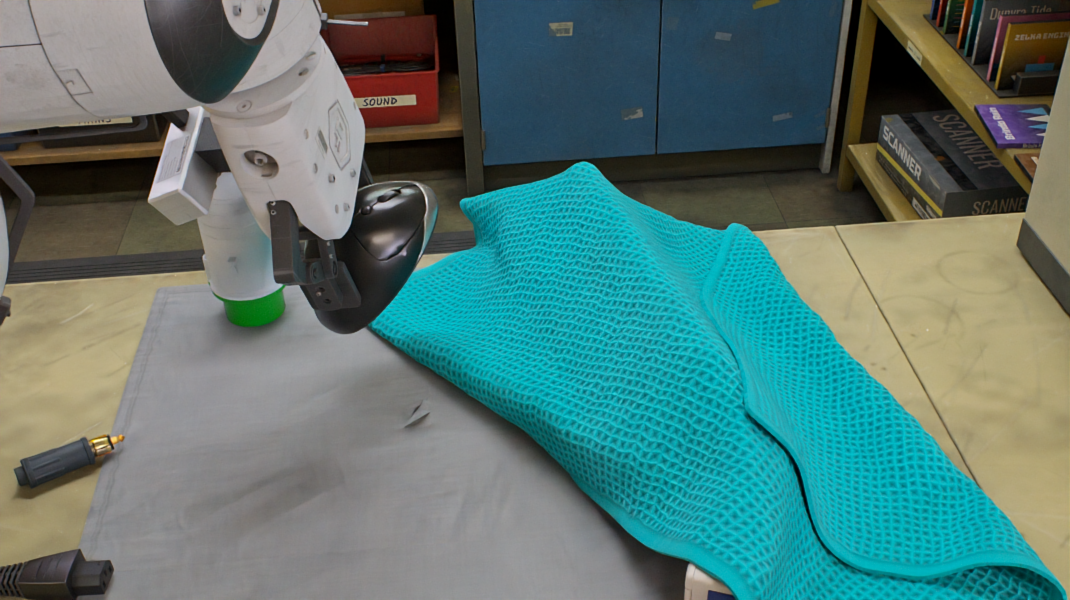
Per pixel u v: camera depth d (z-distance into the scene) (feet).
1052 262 2.889
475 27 8.434
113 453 2.518
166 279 3.061
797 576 2.109
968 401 2.597
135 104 1.561
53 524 2.356
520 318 2.645
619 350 2.367
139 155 9.002
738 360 2.290
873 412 2.498
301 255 8.602
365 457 2.490
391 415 2.598
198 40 1.500
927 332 2.803
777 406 2.454
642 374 2.285
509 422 2.570
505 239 2.841
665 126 9.036
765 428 2.122
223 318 2.909
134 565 2.258
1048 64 6.813
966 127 8.347
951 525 2.266
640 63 8.712
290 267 2.128
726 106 8.986
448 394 2.650
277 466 2.473
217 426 2.581
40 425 2.603
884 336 2.795
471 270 3.005
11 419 2.621
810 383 2.631
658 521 2.144
